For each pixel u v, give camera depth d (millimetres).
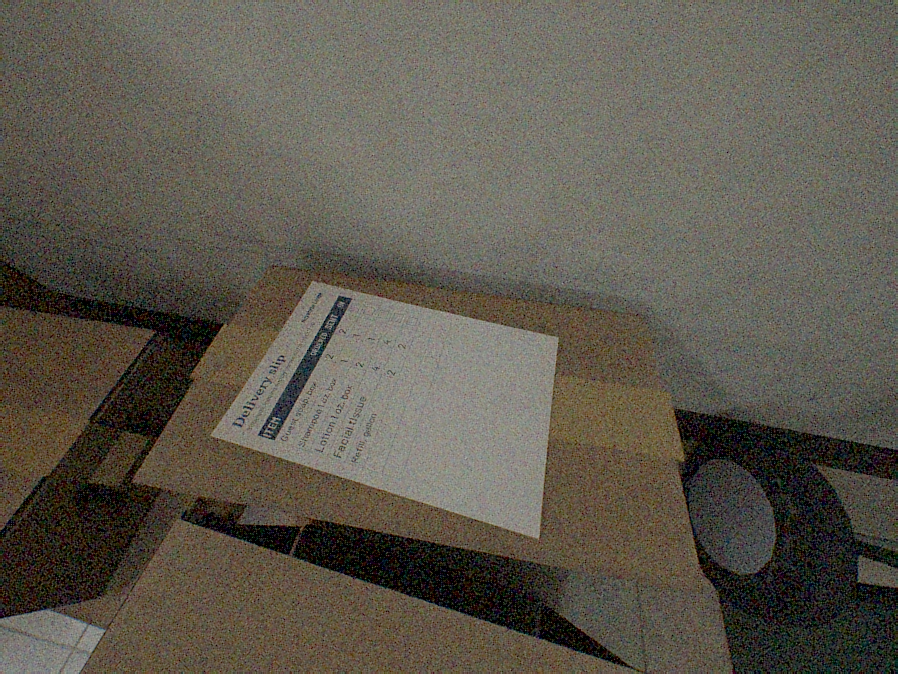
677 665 379
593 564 173
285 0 159
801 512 300
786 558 302
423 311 260
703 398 406
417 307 262
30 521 254
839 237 203
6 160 295
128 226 343
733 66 147
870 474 491
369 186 241
